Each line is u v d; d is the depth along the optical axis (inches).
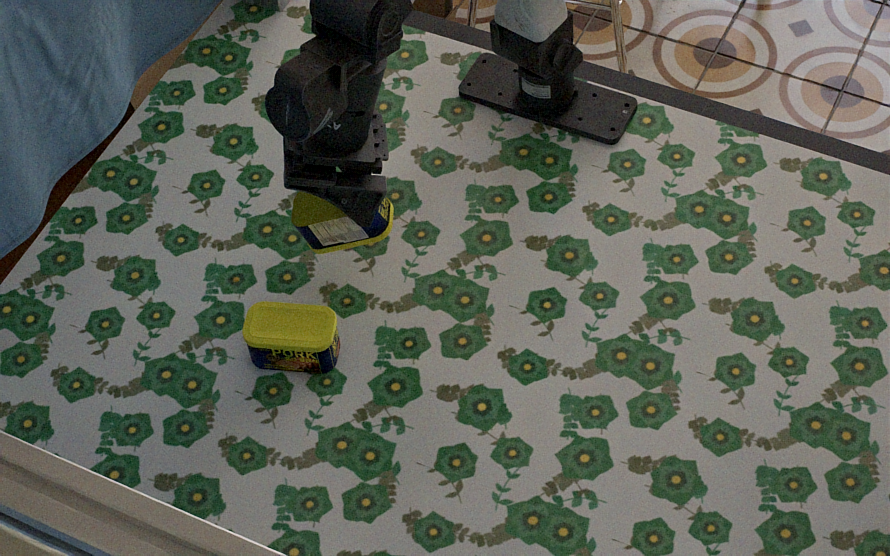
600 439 70.86
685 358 72.85
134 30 83.20
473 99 82.16
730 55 132.16
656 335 73.65
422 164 80.29
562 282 75.68
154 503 38.59
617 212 77.73
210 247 78.39
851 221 76.40
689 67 131.74
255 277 77.18
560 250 76.72
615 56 132.99
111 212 80.10
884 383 71.31
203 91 84.17
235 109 83.29
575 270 76.01
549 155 80.01
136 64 84.39
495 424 71.69
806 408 70.92
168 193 80.49
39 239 79.50
